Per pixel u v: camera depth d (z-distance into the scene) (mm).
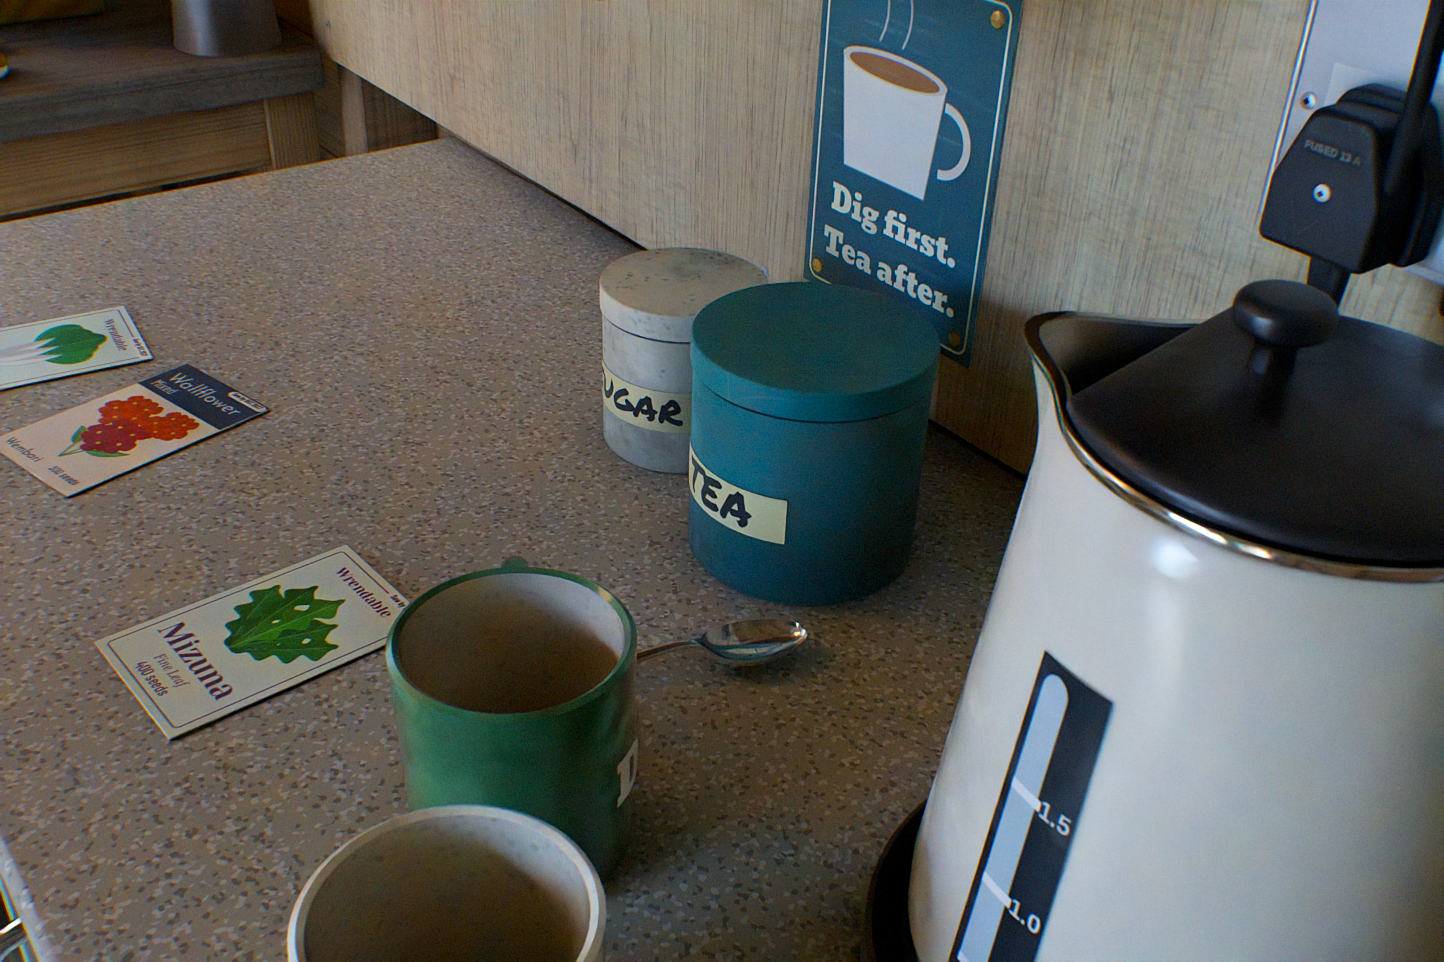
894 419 595
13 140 1156
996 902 389
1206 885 346
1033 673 364
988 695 388
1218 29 553
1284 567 307
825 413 580
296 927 365
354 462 722
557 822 462
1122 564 331
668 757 553
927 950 427
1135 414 336
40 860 499
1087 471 339
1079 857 362
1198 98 569
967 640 619
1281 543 306
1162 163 592
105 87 1147
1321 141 448
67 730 553
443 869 411
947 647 615
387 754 549
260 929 477
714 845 516
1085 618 344
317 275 905
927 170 702
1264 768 328
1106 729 346
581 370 812
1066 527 347
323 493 698
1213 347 365
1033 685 364
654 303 685
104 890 489
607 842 486
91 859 500
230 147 1264
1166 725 334
